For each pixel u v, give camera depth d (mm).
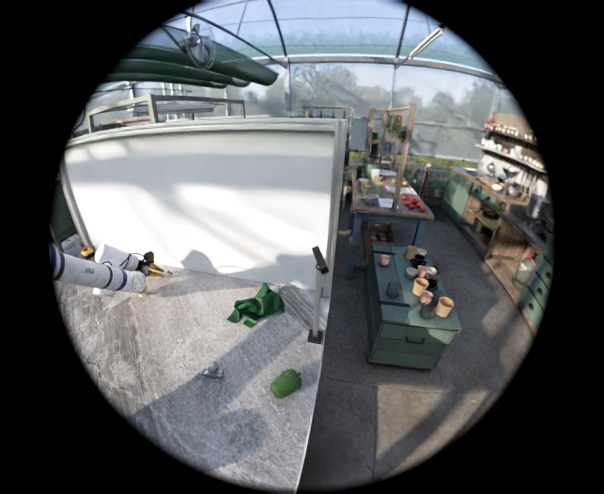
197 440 592
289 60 3799
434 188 4500
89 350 810
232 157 940
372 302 1788
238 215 1077
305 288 1213
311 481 1000
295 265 1150
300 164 893
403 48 3265
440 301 1401
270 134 860
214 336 945
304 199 962
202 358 851
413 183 4331
